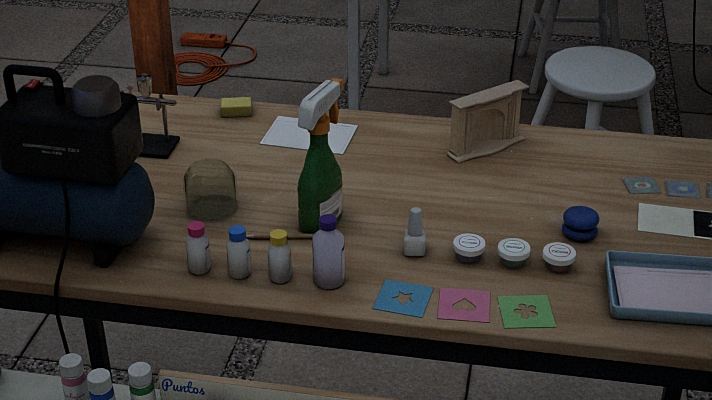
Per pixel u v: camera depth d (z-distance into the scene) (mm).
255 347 2625
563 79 2834
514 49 4079
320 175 1596
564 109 3655
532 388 2495
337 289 1529
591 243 1622
